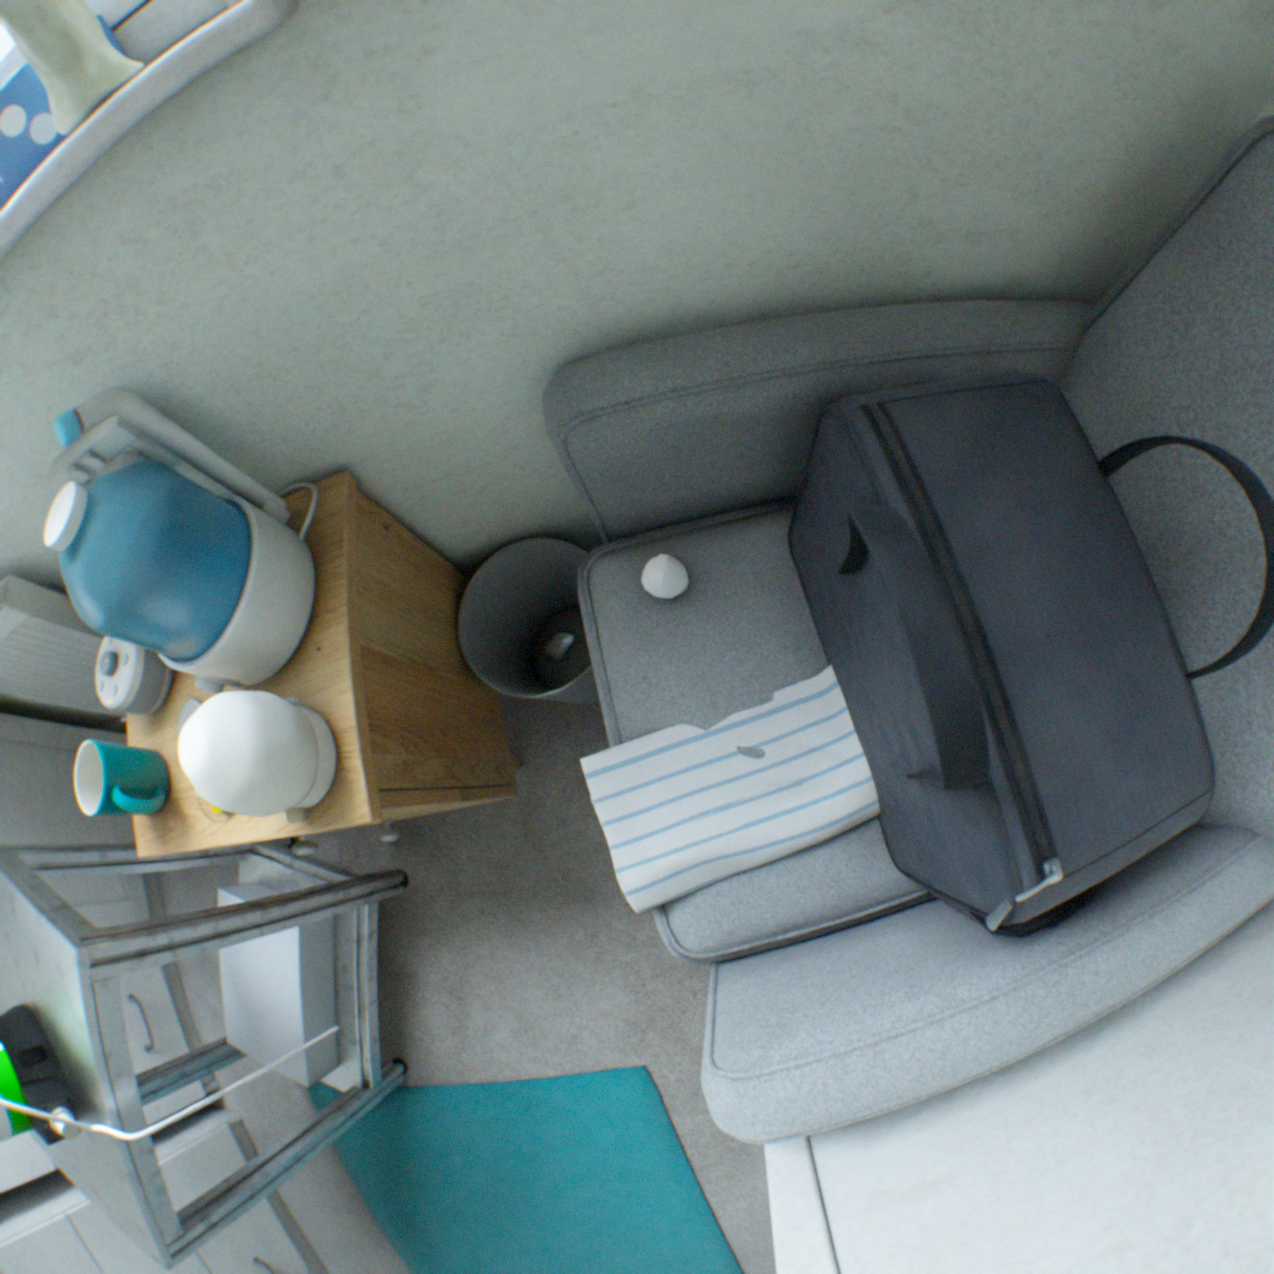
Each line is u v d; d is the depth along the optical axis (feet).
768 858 1.611
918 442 1.008
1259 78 0.545
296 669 1.422
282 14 0.299
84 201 0.379
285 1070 1.896
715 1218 2.397
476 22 0.525
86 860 1.322
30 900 0.770
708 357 1.380
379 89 0.580
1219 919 1.025
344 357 1.209
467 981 2.812
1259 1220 0.314
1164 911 1.067
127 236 0.526
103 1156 0.536
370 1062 2.262
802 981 1.393
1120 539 0.980
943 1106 1.166
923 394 1.048
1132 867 1.314
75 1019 0.682
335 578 1.488
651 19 0.618
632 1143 2.541
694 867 1.597
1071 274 1.527
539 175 0.923
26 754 1.811
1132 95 0.760
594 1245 2.300
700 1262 2.274
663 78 0.760
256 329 0.973
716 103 0.844
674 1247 2.313
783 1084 0.991
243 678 1.296
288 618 1.328
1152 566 1.429
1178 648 0.932
